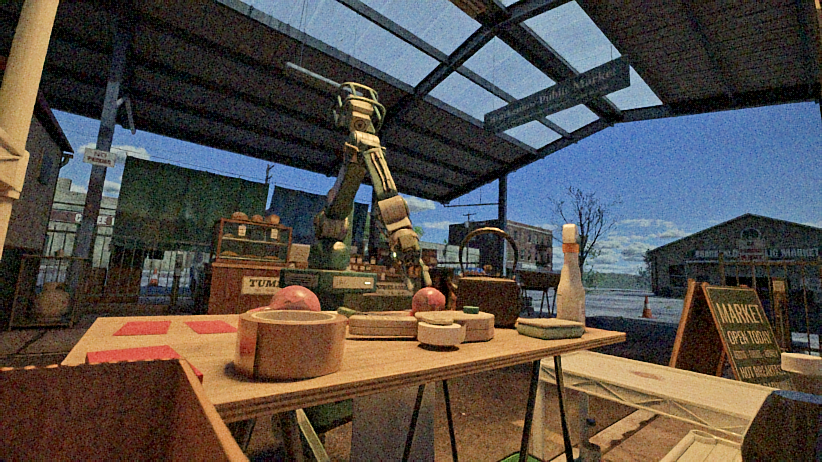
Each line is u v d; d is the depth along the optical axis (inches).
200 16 221.45
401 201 31.34
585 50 260.86
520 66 286.22
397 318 19.29
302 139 367.26
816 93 246.00
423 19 236.34
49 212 177.08
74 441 6.51
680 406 34.82
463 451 62.47
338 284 45.88
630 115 345.99
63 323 149.35
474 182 506.13
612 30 231.52
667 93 301.60
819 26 72.81
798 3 170.28
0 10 203.63
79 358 12.13
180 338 16.27
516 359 17.30
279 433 38.81
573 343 21.21
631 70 276.85
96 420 6.73
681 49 238.12
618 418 81.81
